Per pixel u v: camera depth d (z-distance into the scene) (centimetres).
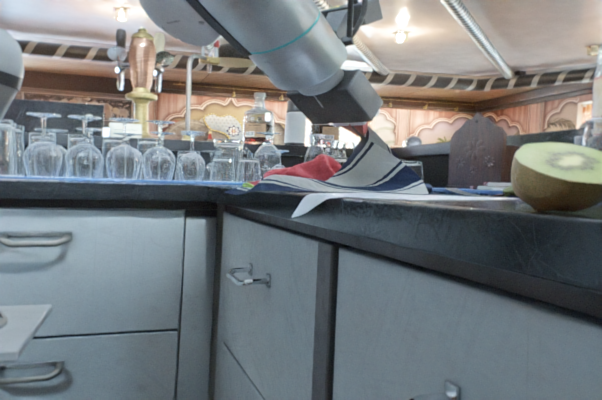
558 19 411.5
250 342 97.3
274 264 85.7
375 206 47.5
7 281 117.4
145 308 124.7
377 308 53.8
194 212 127.6
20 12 432.7
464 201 50.7
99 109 175.0
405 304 49.0
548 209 32.6
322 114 79.1
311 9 65.6
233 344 109.1
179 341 127.6
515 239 31.6
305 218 63.7
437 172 168.0
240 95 723.3
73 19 444.3
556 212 32.6
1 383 114.2
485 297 39.0
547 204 31.9
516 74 590.4
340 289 62.1
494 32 446.2
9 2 409.5
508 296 37.6
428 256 47.0
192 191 123.3
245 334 100.7
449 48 498.7
